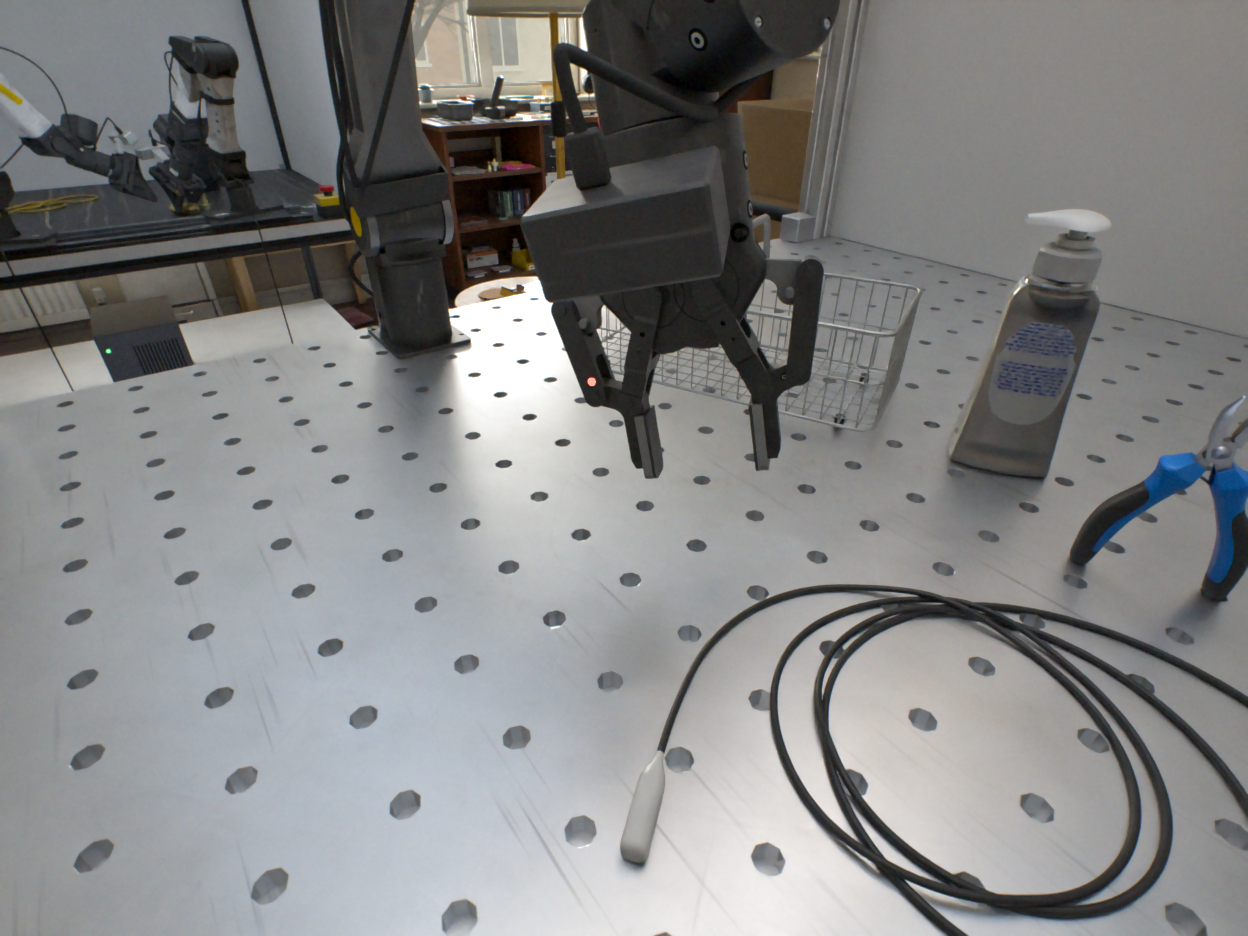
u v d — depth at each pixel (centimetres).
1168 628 34.9
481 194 367.6
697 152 23.5
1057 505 44.1
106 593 36.9
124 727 29.7
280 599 36.6
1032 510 44.4
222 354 237.5
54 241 156.1
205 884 24.2
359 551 40.0
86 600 36.5
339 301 352.0
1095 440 51.4
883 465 48.3
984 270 88.3
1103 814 26.4
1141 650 33.6
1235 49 62.9
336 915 23.3
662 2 24.2
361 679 32.0
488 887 24.1
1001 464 46.9
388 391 58.4
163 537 41.1
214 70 158.3
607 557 39.6
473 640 34.1
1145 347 67.1
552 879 24.3
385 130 55.1
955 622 35.2
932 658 33.1
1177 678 32.1
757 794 27.1
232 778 27.9
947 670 32.5
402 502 44.3
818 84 94.4
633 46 27.0
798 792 27.2
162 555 39.7
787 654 32.9
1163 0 65.8
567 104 21.5
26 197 213.6
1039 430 45.1
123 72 224.1
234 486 45.9
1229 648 33.7
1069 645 33.4
